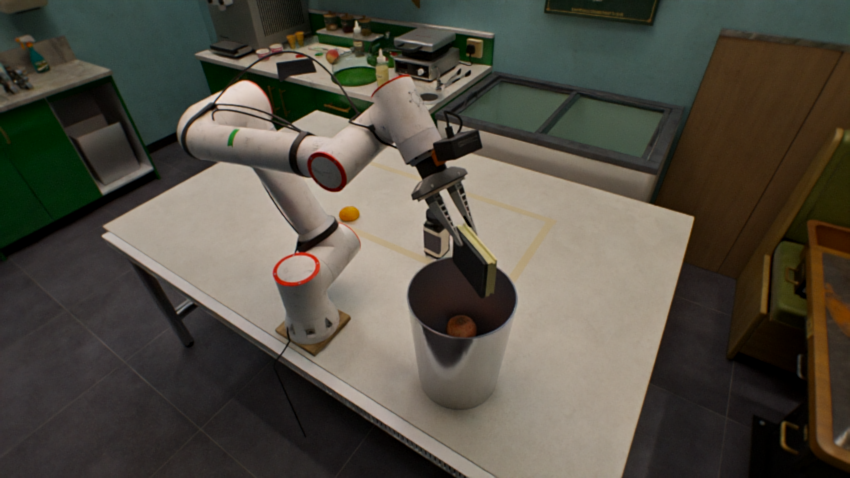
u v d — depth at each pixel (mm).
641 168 1608
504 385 1055
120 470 1653
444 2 2356
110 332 2173
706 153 2032
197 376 1963
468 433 968
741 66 1771
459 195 783
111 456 1695
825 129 1729
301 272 1056
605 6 1922
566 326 1183
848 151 1629
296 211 1095
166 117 3624
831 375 1041
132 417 1819
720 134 1955
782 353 1759
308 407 1831
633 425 967
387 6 2566
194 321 2211
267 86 2574
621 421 975
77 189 2819
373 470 1627
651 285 1286
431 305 1045
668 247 1409
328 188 767
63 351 2092
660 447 1650
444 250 1392
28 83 2504
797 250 1835
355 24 2489
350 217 1559
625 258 1378
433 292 1024
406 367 1104
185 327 2025
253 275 1379
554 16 2087
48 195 2691
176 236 1545
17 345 2128
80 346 2112
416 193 744
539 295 1272
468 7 2298
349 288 1321
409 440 974
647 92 2046
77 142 2804
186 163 3462
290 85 2453
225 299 1304
